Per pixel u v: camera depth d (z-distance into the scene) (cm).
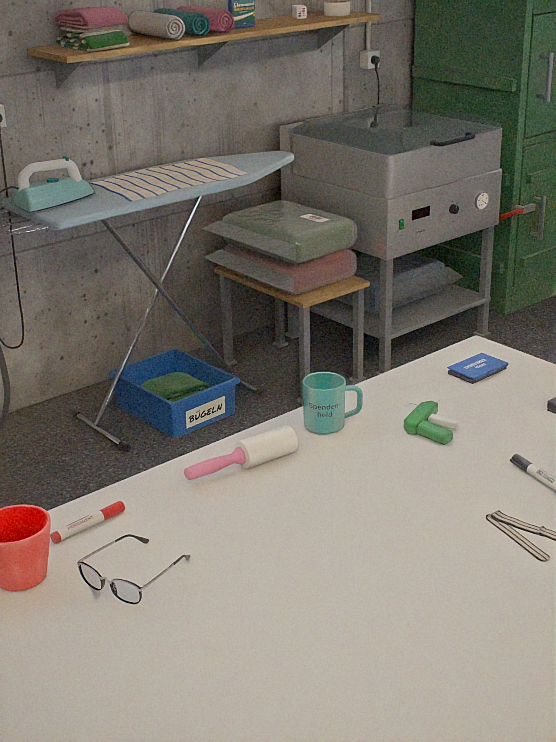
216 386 388.9
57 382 414.8
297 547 167.6
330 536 170.2
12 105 367.6
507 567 161.5
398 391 217.0
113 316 422.4
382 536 169.8
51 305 402.3
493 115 455.6
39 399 411.9
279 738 130.7
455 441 197.5
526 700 135.6
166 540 170.2
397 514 175.5
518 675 139.9
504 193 463.1
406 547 166.9
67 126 383.6
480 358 226.9
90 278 409.9
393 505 178.0
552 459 190.7
